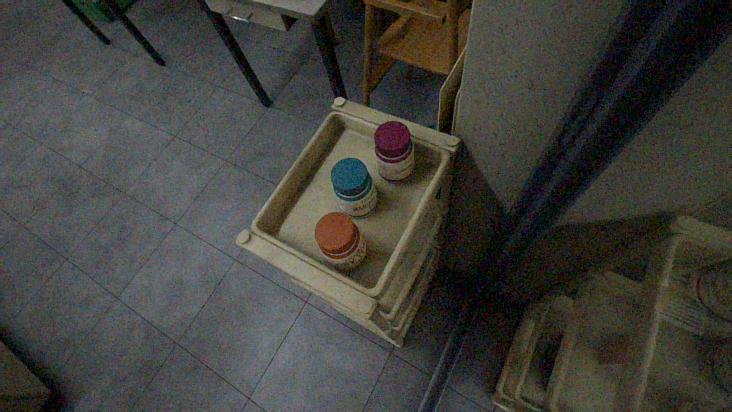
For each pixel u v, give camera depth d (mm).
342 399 1228
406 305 1088
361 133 703
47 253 1682
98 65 2292
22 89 2292
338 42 2062
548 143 496
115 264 1602
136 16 2486
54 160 1957
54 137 2042
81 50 2395
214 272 1514
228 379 1311
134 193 1771
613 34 306
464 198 807
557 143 440
